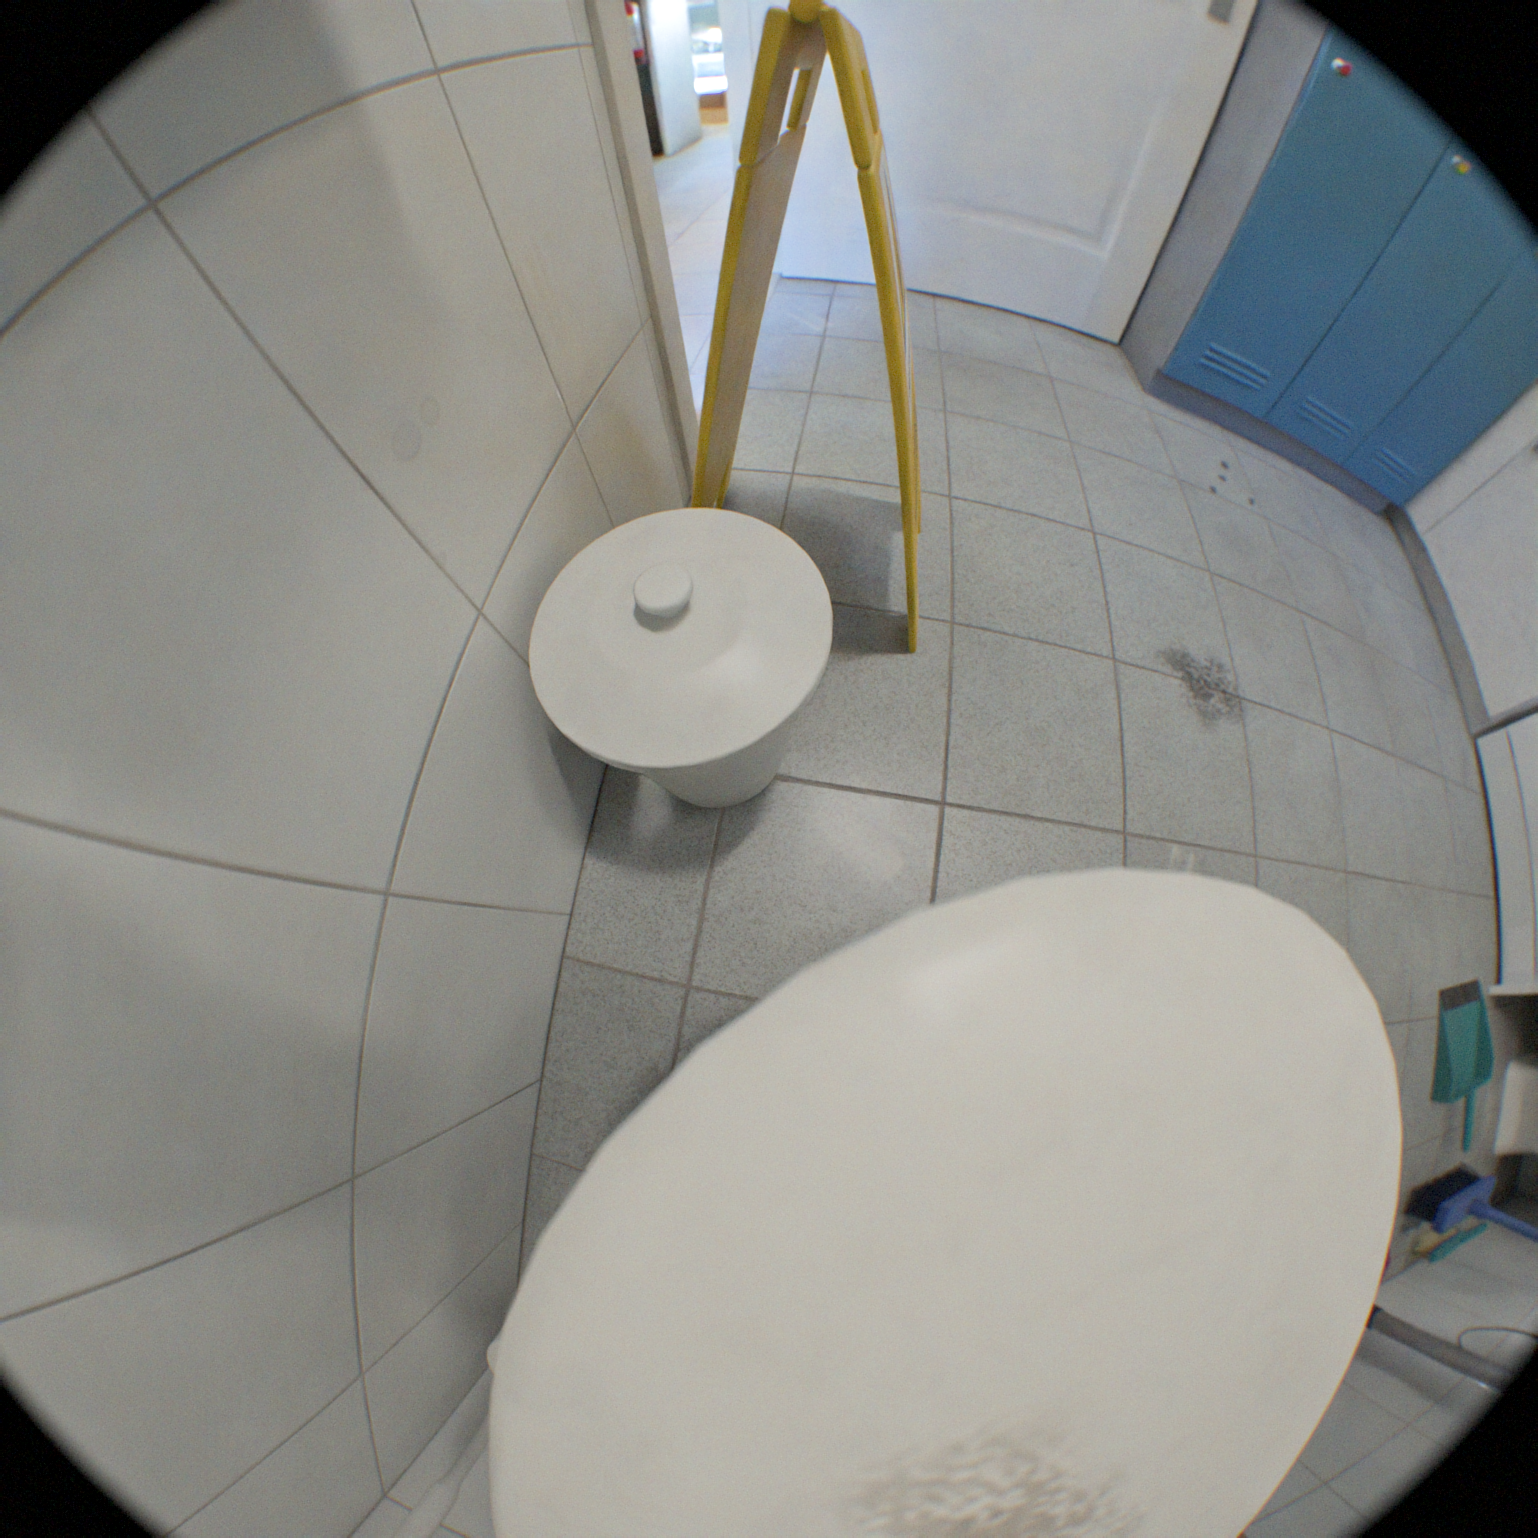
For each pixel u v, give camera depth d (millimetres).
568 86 153
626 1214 99
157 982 117
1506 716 412
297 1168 176
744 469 726
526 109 142
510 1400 81
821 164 630
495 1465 71
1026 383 785
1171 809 548
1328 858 506
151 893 117
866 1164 99
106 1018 90
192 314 71
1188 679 594
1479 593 440
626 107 205
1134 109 298
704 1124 105
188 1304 80
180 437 92
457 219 160
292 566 166
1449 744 527
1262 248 348
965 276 825
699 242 1065
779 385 790
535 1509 61
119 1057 93
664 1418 77
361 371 160
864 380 788
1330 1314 57
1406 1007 418
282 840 187
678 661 323
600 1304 91
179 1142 110
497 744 372
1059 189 539
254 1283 122
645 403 483
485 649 334
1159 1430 57
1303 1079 90
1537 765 331
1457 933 428
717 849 569
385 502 209
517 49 99
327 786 213
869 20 288
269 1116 166
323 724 205
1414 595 631
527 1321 92
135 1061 100
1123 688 595
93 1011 85
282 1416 91
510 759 394
